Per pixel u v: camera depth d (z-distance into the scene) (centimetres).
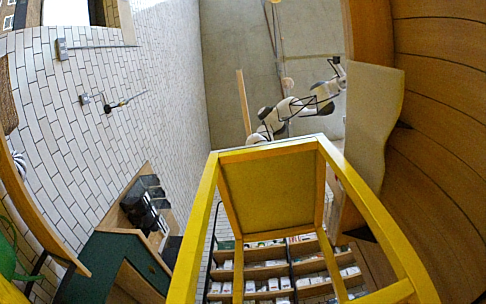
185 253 29.2
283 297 166.5
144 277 102.3
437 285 24.1
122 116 173.2
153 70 248.6
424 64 32.5
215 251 229.0
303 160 64.4
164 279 122.3
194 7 516.3
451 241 24.4
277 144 60.6
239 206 72.6
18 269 30.2
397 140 49.6
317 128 518.9
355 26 40.7
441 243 28.2
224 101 543.9
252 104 537.4
